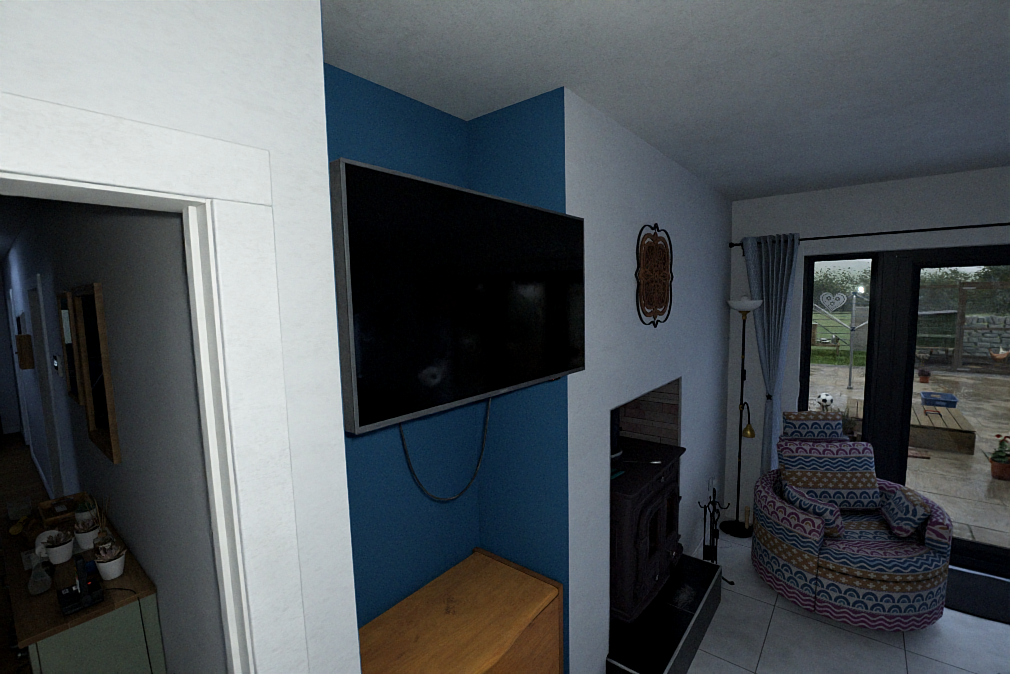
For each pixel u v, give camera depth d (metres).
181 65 0.666
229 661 0.816
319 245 0.855
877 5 1.081
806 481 2.778
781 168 2.543
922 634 2.319
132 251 1.401
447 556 1.809
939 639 2.278
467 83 1.469
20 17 0.530
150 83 0.638
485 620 1.468
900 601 2.223
